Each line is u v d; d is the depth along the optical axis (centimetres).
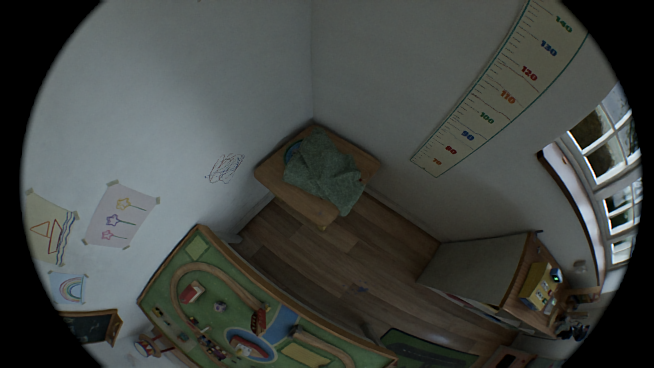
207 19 20.7
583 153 23.7
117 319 26.4
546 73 14.5
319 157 79.0
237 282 62.9
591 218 20.8
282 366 45.7
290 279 105.1
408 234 120.9
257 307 56.0
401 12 26.5
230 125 54.7
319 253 113.5
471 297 53.7
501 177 47.5
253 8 25.8
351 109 72.5
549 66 12.5
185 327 48.1
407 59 39.1
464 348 75.7
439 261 102.1
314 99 81.2
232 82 42.6
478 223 74.8
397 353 80.5
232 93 45.7
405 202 109.9
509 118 31.6
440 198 82.5
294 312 59.4
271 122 71.7
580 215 22.1
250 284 63.2
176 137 39.6
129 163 29.6
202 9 17.3
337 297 101.6
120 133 23.1
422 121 55.1
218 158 60.6
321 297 101.1
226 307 57.2
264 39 37.7
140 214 40.1
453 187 70.0
